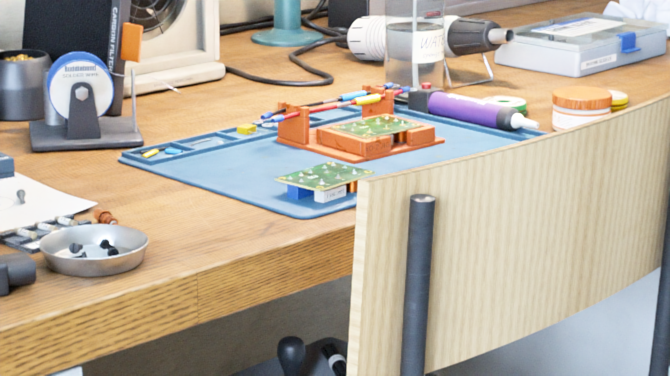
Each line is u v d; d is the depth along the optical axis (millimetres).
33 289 924
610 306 1831
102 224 1000
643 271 1241
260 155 1208
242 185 1127
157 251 993
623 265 1206
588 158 1119
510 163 1051
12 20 1571
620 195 1172
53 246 982
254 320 1908
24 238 997
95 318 909
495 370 1987
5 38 1569
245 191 1112
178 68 1464
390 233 993
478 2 1844
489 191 1044
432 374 1486
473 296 1064
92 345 912
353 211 1078
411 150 1222
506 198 1059
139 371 1791
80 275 942
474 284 1061
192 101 1401
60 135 1250
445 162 1015
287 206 1077
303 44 1652
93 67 1229
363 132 1210
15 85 1315
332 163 1132
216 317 979
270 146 1235
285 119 1211
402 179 986
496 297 1082
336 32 1699
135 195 1114
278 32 1669
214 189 1120
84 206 1074
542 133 1264
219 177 1147
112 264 942
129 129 1270
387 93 1278
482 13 1853
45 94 1278
